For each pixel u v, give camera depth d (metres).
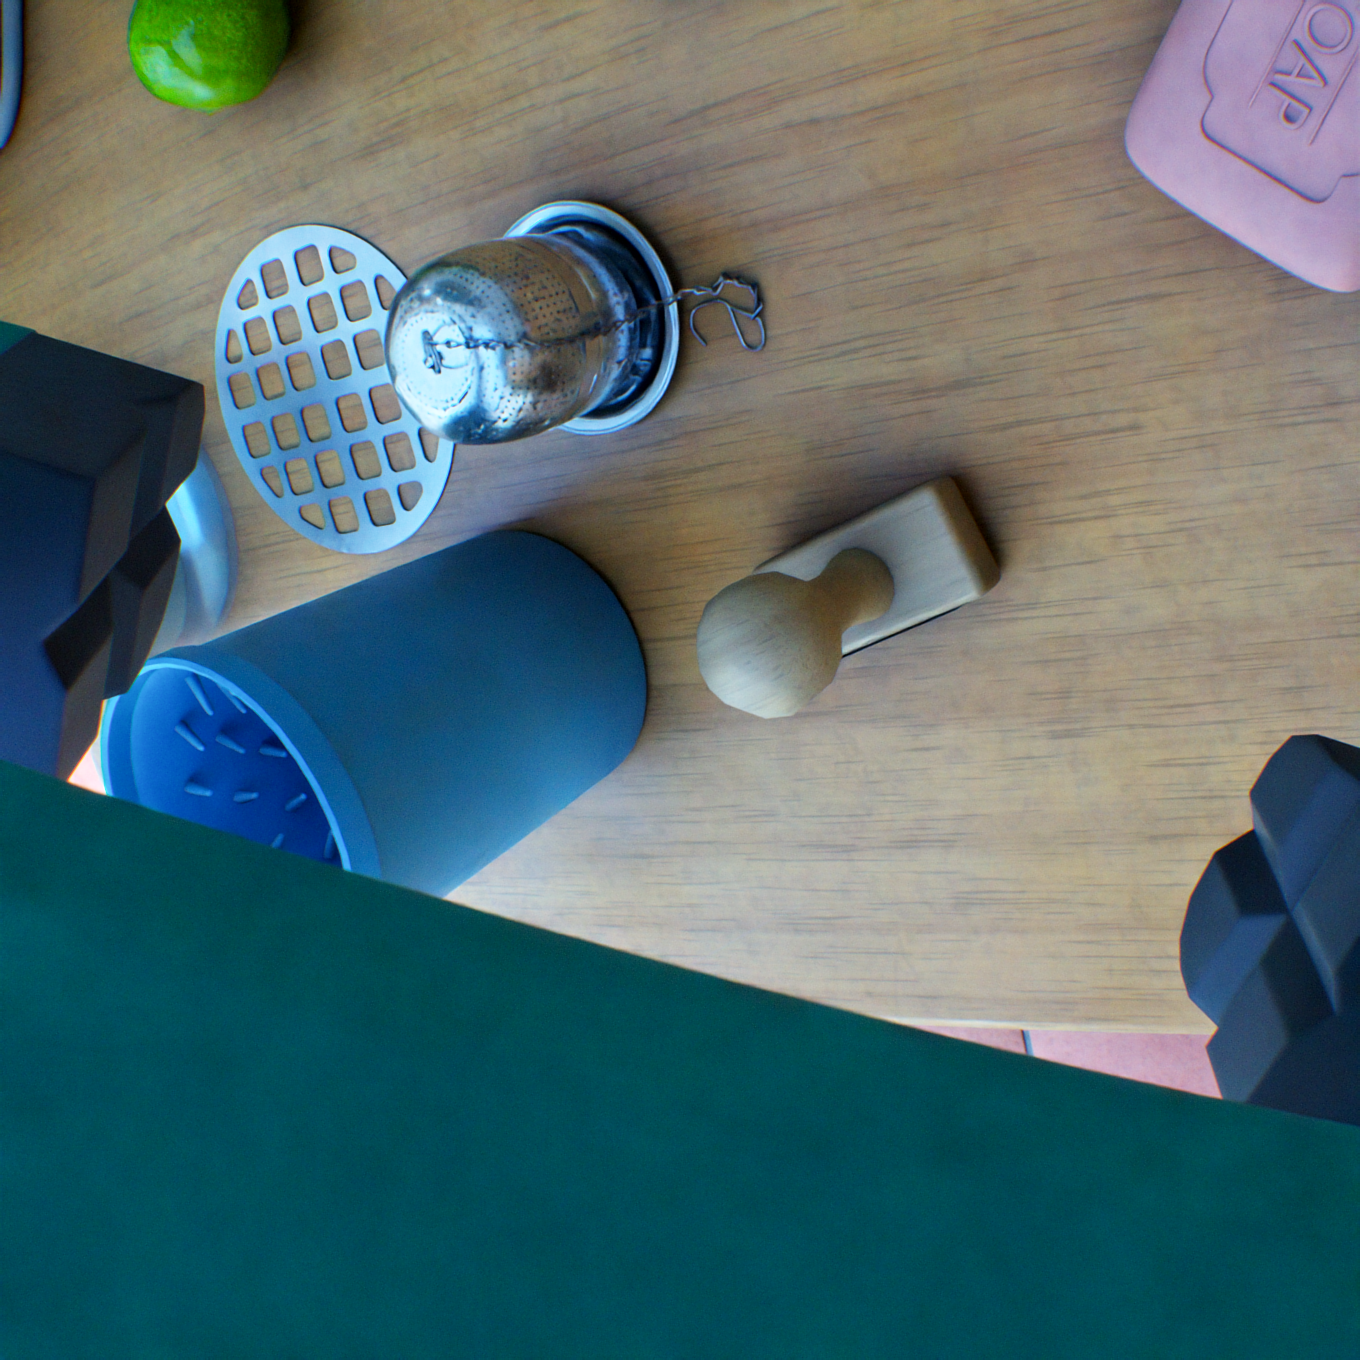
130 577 0.077
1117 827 0.385
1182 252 0.324
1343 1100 0.078
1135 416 0.344
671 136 0.384
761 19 0.358
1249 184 0.285
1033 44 0.324
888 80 0.347
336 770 0.349
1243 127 0.281
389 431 0.473
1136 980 0.397
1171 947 0.388
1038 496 0.365
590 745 0.431
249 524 0.527
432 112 0.422
